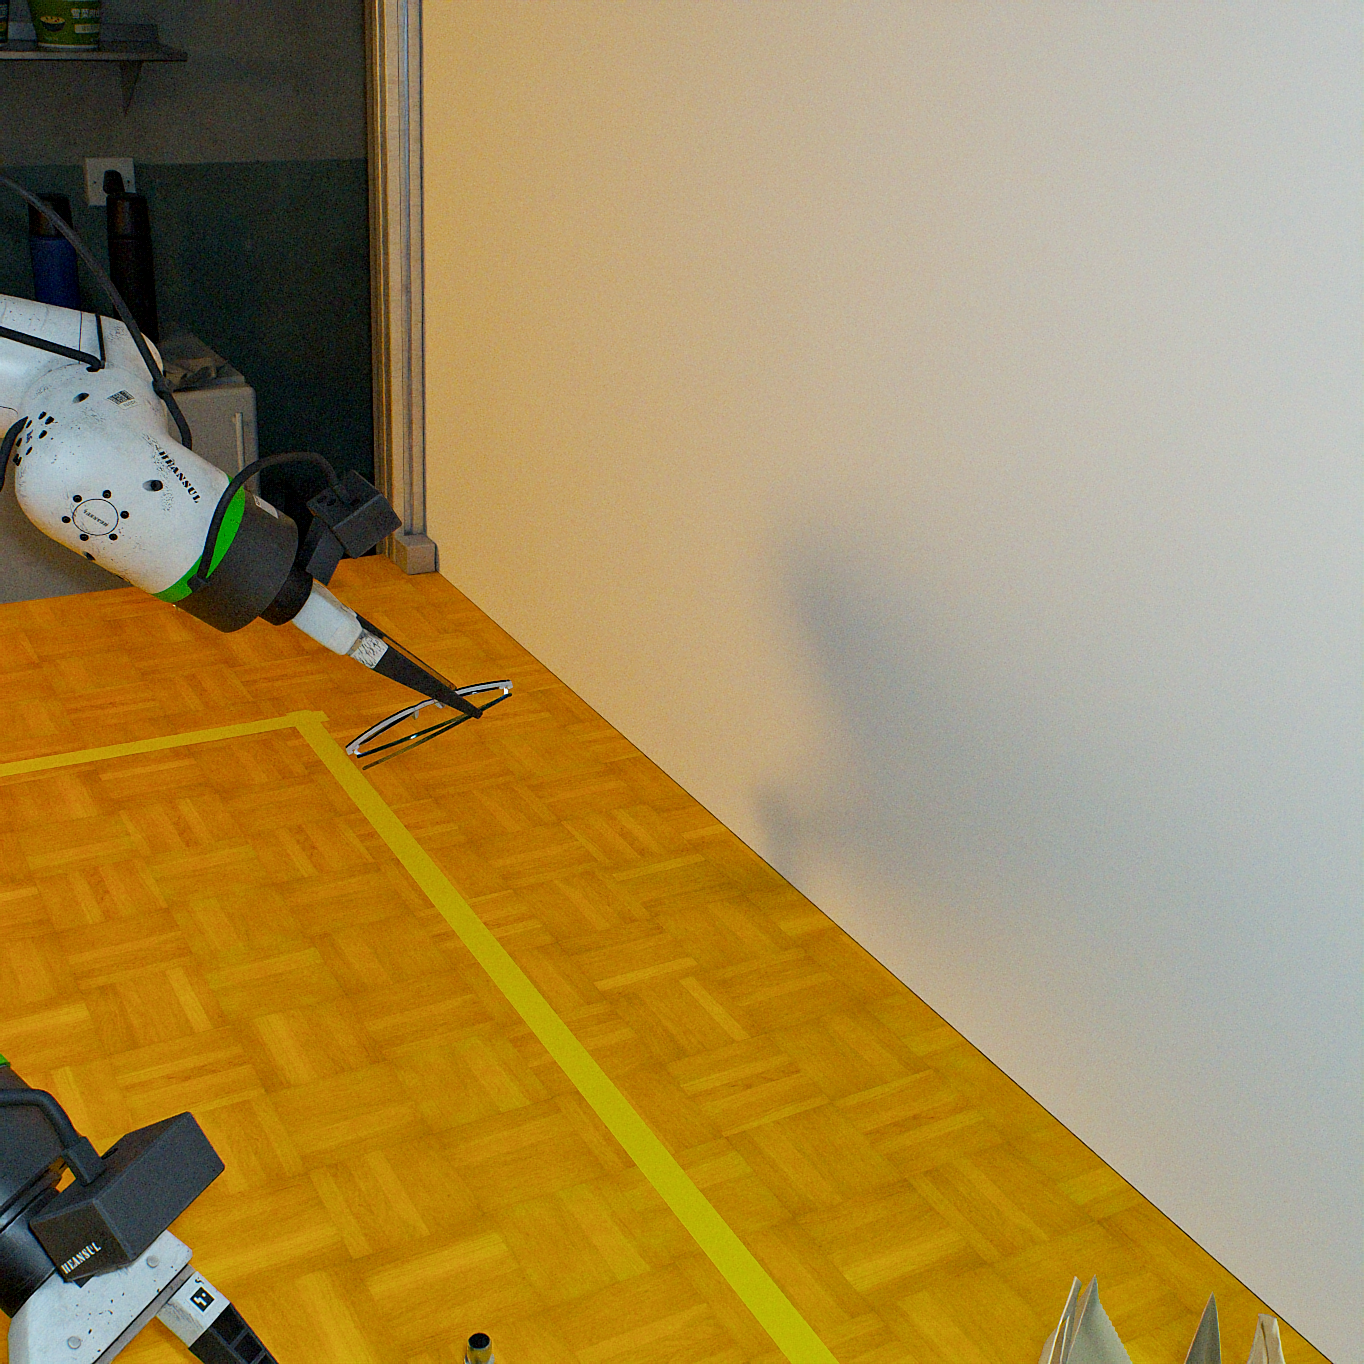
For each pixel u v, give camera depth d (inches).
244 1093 45.45
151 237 127.79
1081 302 40.40
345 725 65.59
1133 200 38.43
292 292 134.71
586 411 64.26
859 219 47.46
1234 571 37.61
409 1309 38.88
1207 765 39.27
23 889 53.89
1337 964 36.87
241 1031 47.88
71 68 120.62
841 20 46.71
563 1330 38.56
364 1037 47.94
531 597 71.62
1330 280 34.16
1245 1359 38.88
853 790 52.45
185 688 67.79
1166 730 40.24
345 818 59.08
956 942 49.02
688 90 54.21
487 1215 41.77
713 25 52.33
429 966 51.26
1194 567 38.62
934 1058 48.49
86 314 50.08
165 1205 28.86
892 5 44.70
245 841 57.31
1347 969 36.65
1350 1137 37.34
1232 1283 41.05
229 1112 44.72
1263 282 35.63
